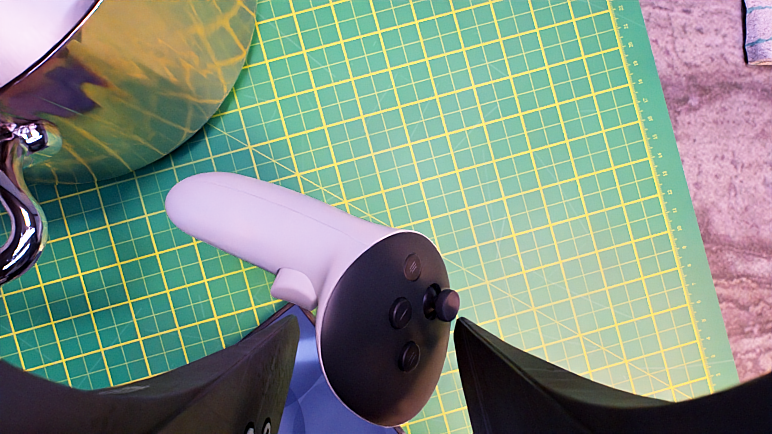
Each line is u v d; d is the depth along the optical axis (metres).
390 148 0.255
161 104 0.190
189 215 0.132
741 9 0.263
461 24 0.256
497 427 0.097
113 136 0.186
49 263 0.251
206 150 0.252
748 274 0.264
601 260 0.259
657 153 0.259
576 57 0.258
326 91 0.254
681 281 0.260
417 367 0.137
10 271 0.131
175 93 0.192
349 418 0.250
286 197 0.130
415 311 0.133
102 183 0.251
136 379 0.252
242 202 0.128
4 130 0.144
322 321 0.108
